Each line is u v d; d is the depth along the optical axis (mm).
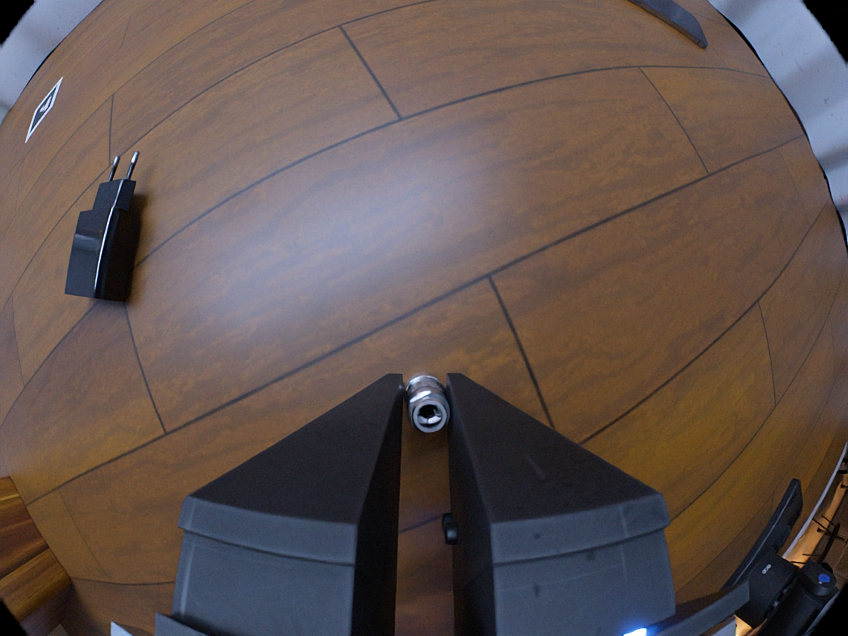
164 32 145
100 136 141
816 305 148
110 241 117
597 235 144
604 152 146
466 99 145
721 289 145
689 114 149
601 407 141
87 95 142
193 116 142
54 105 141
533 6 150
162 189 140
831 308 150
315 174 142
